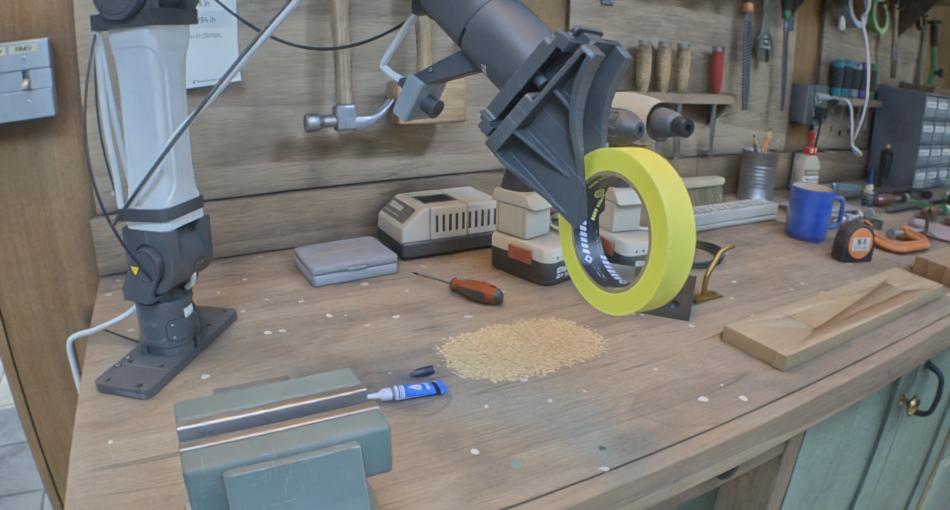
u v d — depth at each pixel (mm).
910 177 1537
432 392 572
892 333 689
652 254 369
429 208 918
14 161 776
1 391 2147
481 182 1100
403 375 612
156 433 504
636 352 657
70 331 890
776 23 1334
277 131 932
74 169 821
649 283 375
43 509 1566
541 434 518
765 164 1286
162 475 452
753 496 793
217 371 610
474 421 537
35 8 723
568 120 406
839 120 1566
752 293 816
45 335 872
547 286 837
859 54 1526
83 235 857
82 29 755
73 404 925
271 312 750
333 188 988
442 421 537
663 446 498
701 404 557
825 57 1457
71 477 439
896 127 1549
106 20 487
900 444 981
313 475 280
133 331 691
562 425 531
